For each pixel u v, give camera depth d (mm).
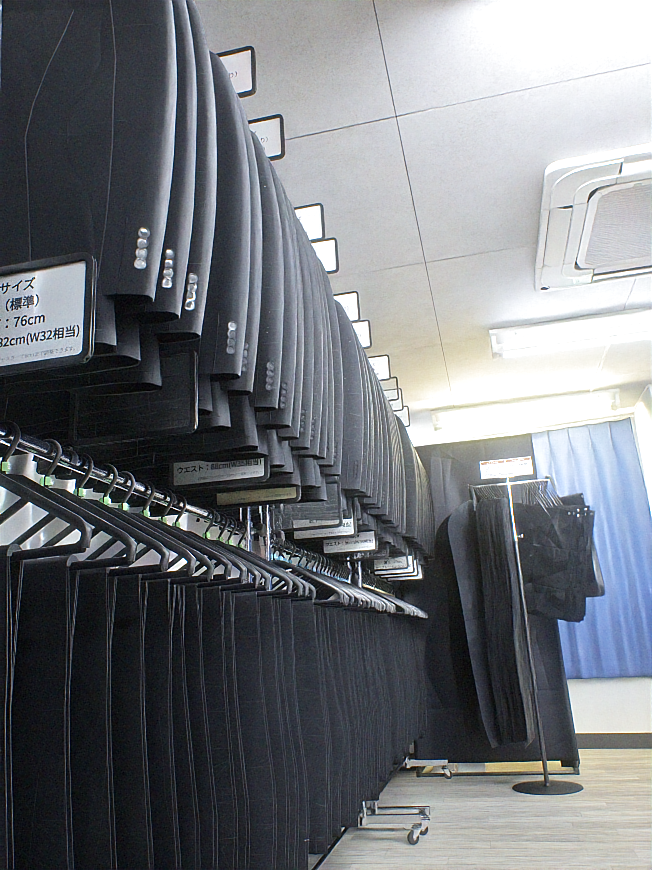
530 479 4652
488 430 5718
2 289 895
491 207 2757
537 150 2445
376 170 2502
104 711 979
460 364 4336
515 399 5046
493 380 4643
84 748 972
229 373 1206
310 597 1841
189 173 1004
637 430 5405
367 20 1895
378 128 2297
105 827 937
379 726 2803
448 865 2648
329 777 2033
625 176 2541
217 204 1255
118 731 1063
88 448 1450
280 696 1709
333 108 2200
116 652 1094
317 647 2086
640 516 5228
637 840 2823
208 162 1088
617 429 5442
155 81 969
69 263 881
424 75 2091
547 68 2091
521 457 4347
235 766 1384
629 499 5284
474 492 4710
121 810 1032
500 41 1986
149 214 916
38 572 935
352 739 2375
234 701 1418
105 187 931
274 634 1694
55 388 1030
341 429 1938
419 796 3828
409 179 2561
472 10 1882
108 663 1000
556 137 2386
